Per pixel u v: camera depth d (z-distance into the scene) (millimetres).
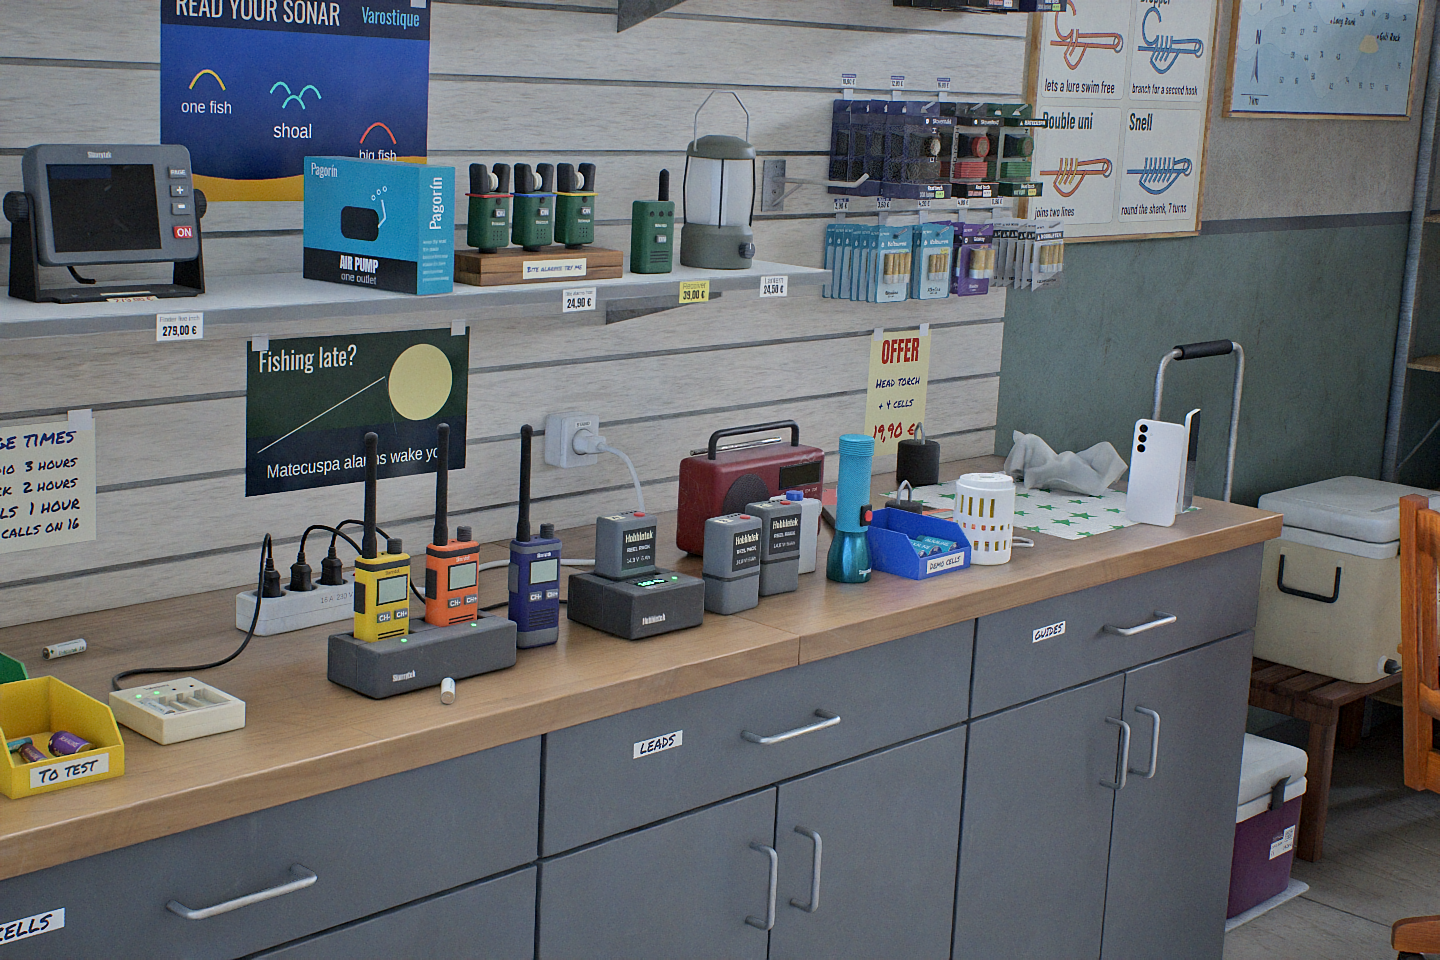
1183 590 3270
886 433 3574
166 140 2467
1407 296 4970
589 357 3042
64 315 2139
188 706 2124
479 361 2880
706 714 2487
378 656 2210
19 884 1849
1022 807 3035
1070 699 3081
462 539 2340
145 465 2522
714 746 2508
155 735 2058
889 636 2691
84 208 2243
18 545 2415
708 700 2486
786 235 3300
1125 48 3943
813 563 2871
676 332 3155
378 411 2765
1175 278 4233
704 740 2493
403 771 2126
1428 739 3728
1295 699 4319
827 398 3446
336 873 2112
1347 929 4010
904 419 3604
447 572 2316
